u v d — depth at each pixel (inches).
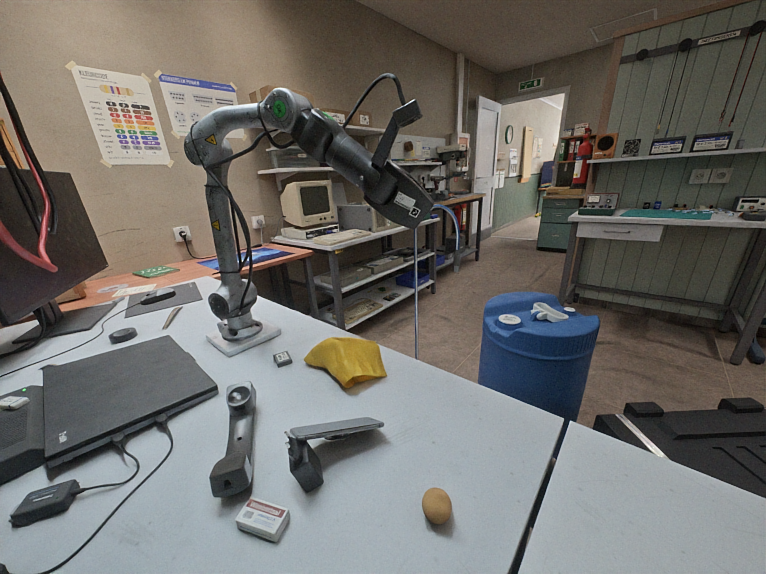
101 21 55.18
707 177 72.63
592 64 148.78
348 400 22.36
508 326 38.61
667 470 15.85
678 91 71.00
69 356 31.11
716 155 71.53
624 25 124.00
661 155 71.18
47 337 35.39
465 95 155.47
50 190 8.14
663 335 79.50
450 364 73.23
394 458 17.52
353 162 20.97
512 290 115.32
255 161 81.38
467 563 12.61
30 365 29.82
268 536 13.78
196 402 22.73
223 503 15.64
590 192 89.44
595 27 124.10
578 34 130.11
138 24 58.92
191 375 24.91
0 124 44.58
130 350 29.07
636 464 16.26
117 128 59.63
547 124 270.44
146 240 66.83
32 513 15.17
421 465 16.99
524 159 234.05
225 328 31.53
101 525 14.85
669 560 12.29
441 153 143.82
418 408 21.15
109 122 58.61
